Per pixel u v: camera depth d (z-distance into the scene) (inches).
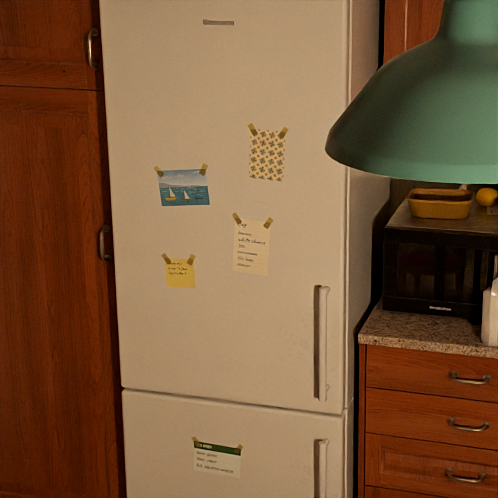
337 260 128.11
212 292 134.11
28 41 135.75
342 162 50.48
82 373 147.47
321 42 121.31
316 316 130.96
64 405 149.80
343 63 121.32
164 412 141.08
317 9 120.40
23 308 147.24
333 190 125.79
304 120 124.42
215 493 142.32
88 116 136.28
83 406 148.95
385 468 138.51
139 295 137.23
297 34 121.84
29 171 140.96
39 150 139.67
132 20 127.05
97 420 149.06
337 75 121.83
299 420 135.66
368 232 139.73
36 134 139.13
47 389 149.86
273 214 128.81
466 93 48.08
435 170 47.36
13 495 156.69
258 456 138.85
